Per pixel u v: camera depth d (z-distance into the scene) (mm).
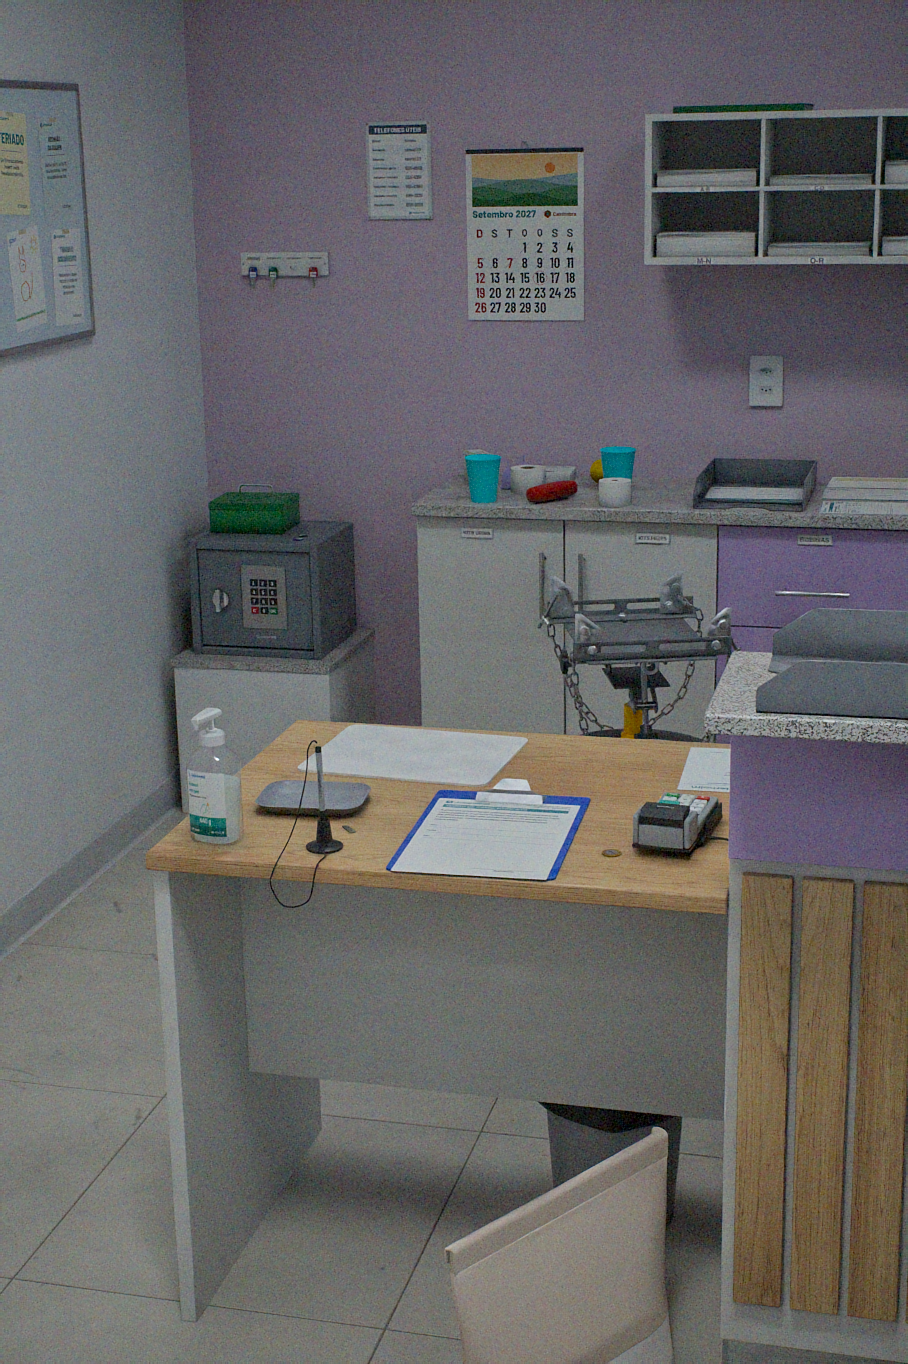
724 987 2802
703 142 4680
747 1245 2591
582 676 4667
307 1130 3348
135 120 4676
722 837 2650
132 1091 3579
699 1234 3075
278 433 5155
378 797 2866
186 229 5016
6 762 4184
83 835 4582
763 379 4788
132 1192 3233
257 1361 2777
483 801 2828
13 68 4066
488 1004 2904
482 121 4806
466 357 4973
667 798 2716
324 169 4936
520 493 4730
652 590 4568
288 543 4859
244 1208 3052
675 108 4428
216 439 5203
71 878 4511
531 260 4861
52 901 4419
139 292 4747
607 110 4724
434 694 4775
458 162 4847
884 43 4527
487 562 4651
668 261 4515
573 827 2716
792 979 2492
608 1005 2855
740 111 4389
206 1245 2895
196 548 4924
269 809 2791
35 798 4328
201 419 5179
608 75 4701
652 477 4934
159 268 4859
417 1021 2942
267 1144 3145
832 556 4441
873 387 4739
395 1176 3266
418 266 4942
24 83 4082
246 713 4949
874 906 2422
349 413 5091
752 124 4640
